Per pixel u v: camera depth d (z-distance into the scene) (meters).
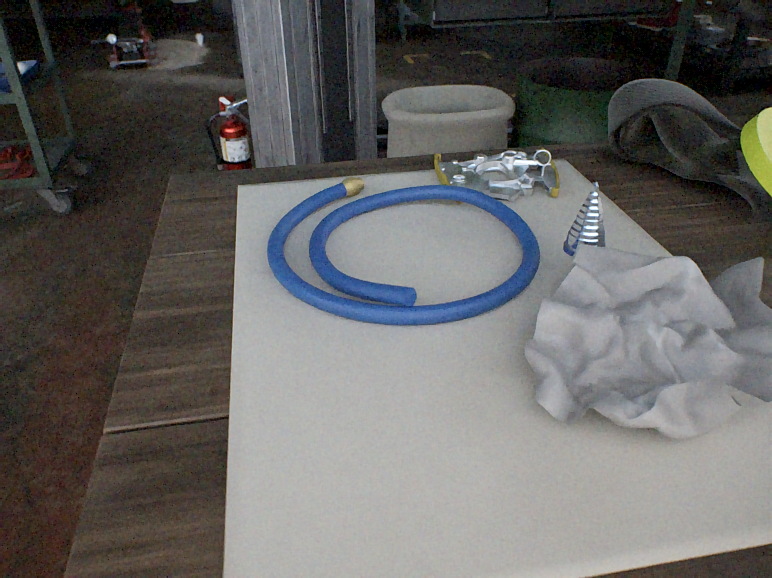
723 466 0.357
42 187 2.302
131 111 3.483
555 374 0.392
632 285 0.469
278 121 1.150
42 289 1.981
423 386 0.416
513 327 0.469
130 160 2.879
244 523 0.329
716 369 0.397
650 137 0.715
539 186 0.679
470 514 0.332
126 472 0.359
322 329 0.469
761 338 0.425
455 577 0.303
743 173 0.662
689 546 0.315
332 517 0.332
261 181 0.699
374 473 0.356
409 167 0.729
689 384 0.352
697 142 0.644
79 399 1.561
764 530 0.323
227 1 4.930
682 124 0.651
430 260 0.551
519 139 2.013
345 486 0.348
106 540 0.322
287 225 0.583
